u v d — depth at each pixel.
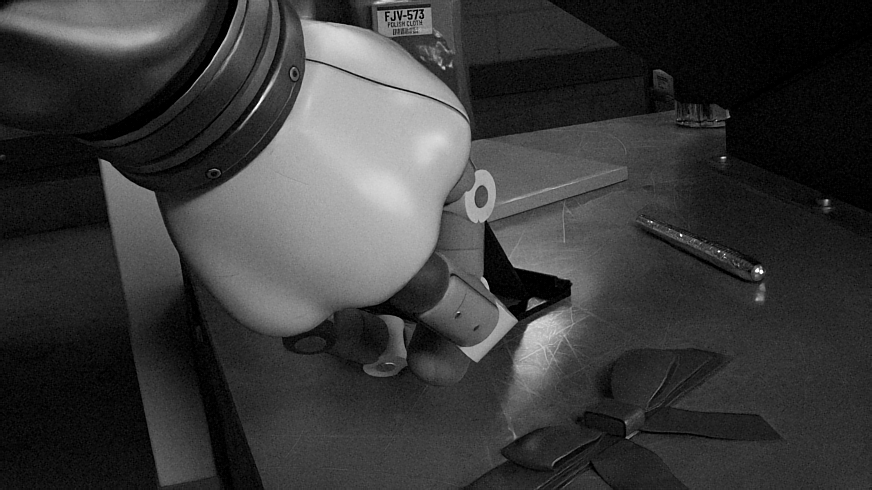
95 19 0.240
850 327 0.591
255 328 0.326
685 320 0.623
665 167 0.920
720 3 0.775
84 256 4.428
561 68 5.234
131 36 0.245
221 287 0.319
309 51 0.302
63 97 0.245
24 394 3.204
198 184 0.288
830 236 0.728
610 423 0.498
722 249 0.685
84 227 4.828
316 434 0.536
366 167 0.302
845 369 0.545
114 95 0.251
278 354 0.631
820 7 0.720
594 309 0.651
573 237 0.775
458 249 0.393
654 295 0.662
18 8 0.231
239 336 0.661
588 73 5.275
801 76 0.807
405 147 0.311
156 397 0.782
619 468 0.476
